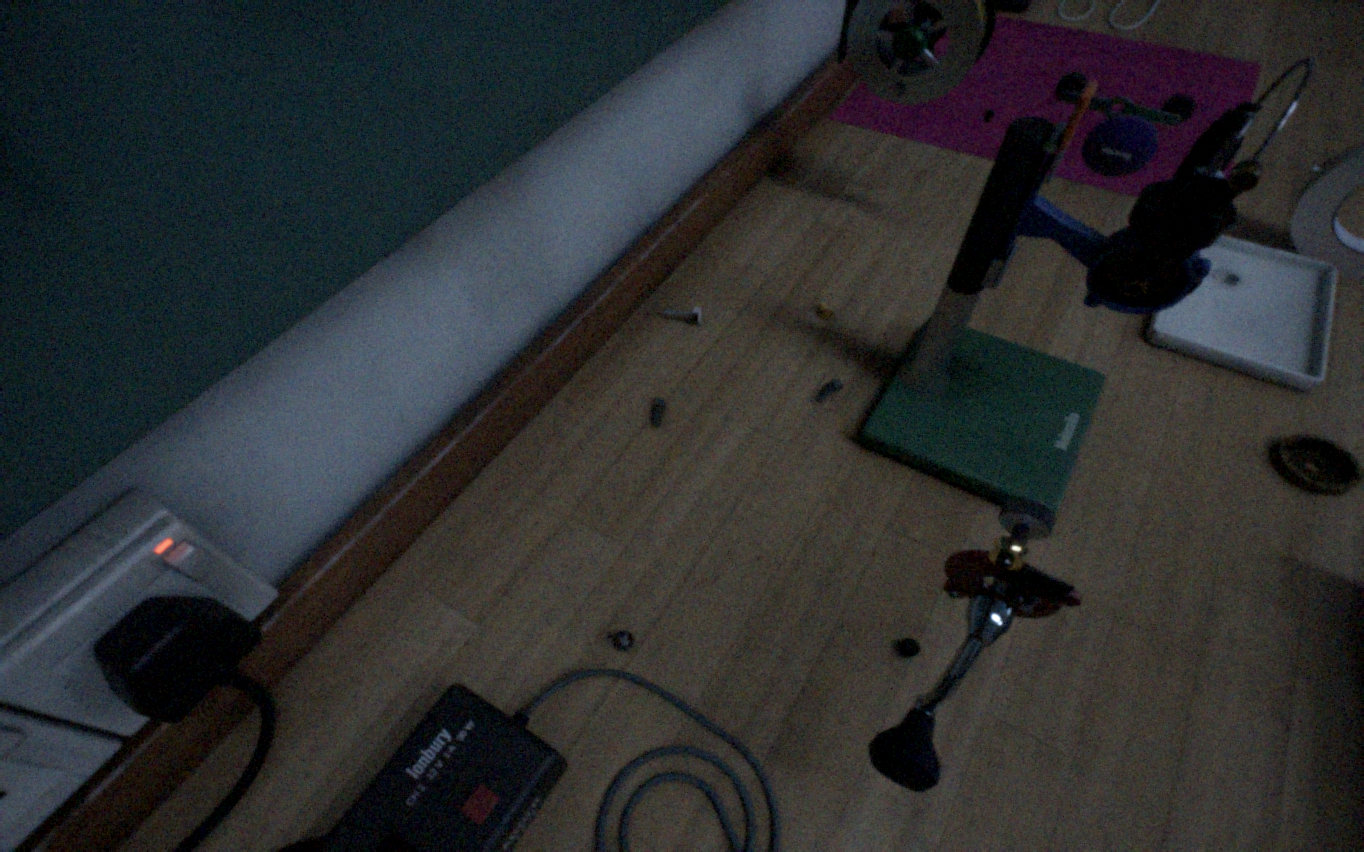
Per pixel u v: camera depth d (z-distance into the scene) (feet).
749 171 2.098
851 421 1.611
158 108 0.700
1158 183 1.080
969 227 1.246
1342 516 1.407
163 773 1.141
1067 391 1.560
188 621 0.896
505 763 1.072
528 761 1.073
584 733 1.215
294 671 1.306
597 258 1.707
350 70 0.855
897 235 2.021
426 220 1.065
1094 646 1.269
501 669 1.291
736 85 1.928
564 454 1.589
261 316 0.899
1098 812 1.107
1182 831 1.086
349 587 1.339
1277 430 1.543
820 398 1.636
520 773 1.063
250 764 1.164
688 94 1.732
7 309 0.667
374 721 1.243
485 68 1.032
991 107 2.425
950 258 1.949
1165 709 1.197
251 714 1.260
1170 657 1.250
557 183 1.444
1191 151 1.072
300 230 0.892
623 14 1.245
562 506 1.504
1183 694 1.211
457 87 1.004
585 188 1.536
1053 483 1.415
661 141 1.721
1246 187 0.859
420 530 1.457
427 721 1.116
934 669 1.256
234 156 0.783
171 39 0.684
